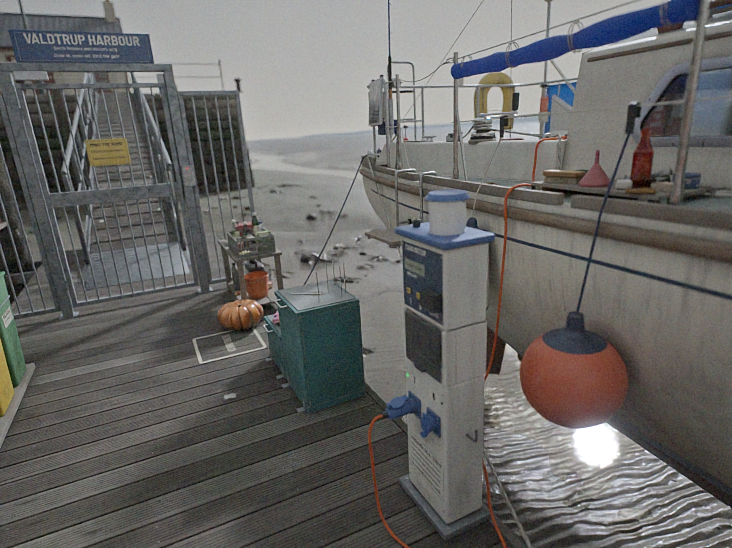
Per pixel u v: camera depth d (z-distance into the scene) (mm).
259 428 2427
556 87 4339
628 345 1515
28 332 3890
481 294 1521
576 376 1426
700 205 1399
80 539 1802
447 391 1563
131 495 2013
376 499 1764
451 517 1729
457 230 1476
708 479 1584
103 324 3974
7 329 2890
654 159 1730
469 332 1539
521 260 1884
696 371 1313
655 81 1720
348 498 1929
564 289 1702
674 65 1657
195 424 2494
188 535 1792
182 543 1758
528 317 1999
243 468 2140
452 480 1681
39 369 3222
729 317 1175
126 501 1981
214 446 2304
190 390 2837
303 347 2415
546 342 1535
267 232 3909
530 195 1765
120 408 2686
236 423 2481
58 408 2723
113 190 4125
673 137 1660
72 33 3733
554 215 1642
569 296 1690
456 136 2335
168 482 2077
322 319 2424
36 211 3894
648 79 1743
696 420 1402
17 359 2988
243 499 1956
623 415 1797
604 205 1438
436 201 1445
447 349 1514
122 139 4054
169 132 4206
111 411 2661
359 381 2627
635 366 1529
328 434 2346
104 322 4018
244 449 2269
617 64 1854
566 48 1570
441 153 2867
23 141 3742
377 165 3521
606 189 1579
